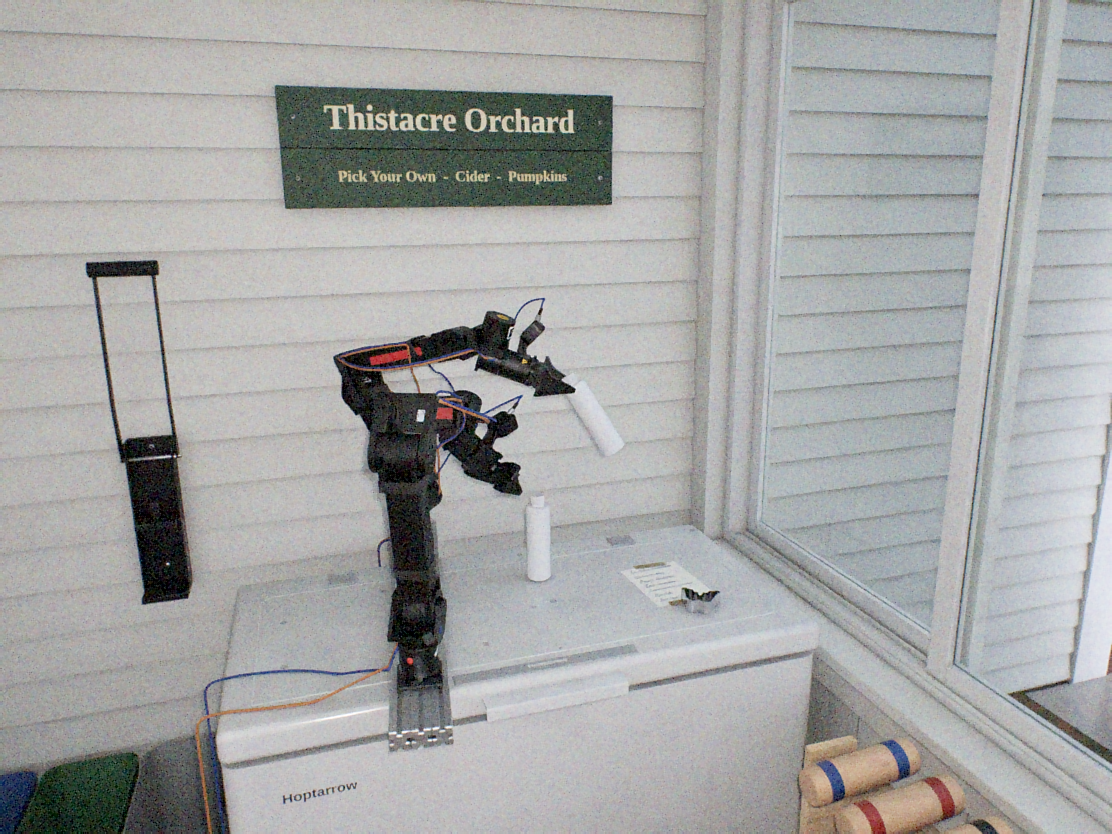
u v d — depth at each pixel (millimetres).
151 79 1545
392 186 1701
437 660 1250
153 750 1814
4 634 1691
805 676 1493
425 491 1185
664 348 2003
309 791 1243
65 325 1599
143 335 1643
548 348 1913
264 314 1707
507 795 1354
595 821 1422
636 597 1579
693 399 2063
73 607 1724
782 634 1450
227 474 1754
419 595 1217
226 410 1728
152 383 1668
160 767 1828
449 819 1330
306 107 1617
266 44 1597
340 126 1644
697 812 1489
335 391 1790
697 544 1824
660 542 1838
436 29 1679
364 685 1294
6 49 1470
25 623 1700
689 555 1767
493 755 1328
